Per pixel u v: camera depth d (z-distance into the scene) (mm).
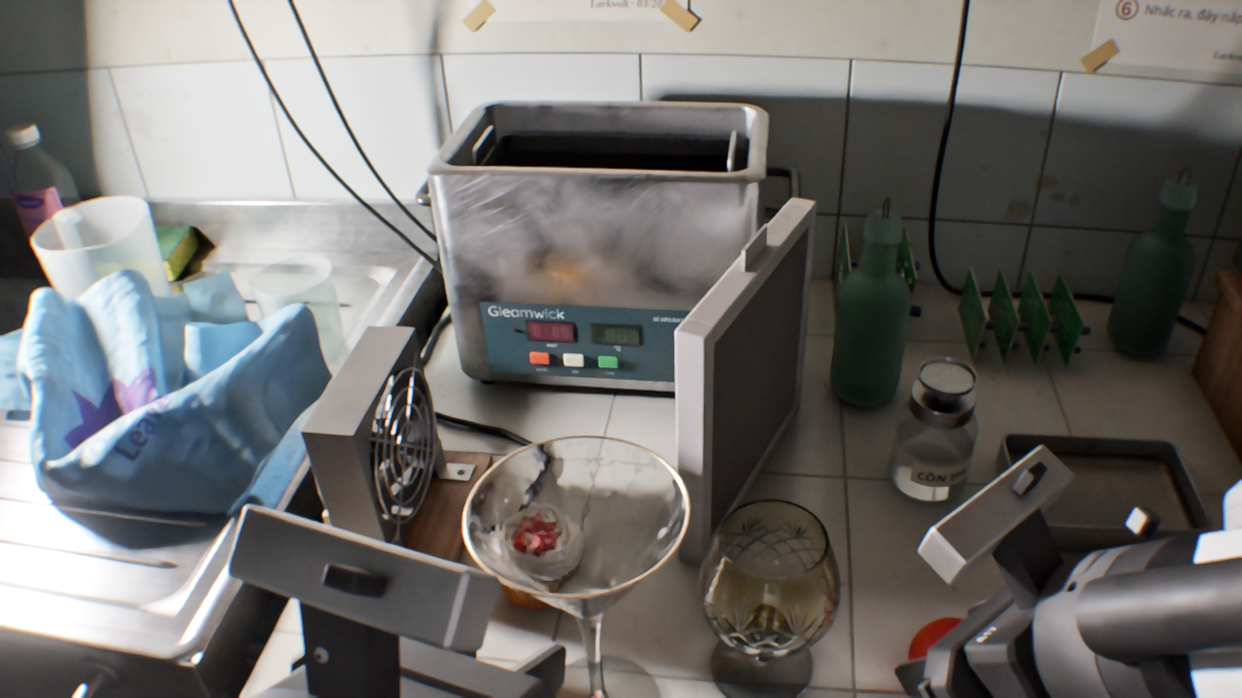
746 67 853
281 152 962
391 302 918
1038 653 414
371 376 607
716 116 802
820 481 723
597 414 798
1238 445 725
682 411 577
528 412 801
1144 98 817
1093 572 402
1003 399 801
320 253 1008
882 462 739
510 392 825
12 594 604
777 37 834
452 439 774
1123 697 368
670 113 806
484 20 854
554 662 391
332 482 586
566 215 708
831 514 693
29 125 917
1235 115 812
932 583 635
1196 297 931
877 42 825
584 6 836
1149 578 333
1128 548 402
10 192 941
